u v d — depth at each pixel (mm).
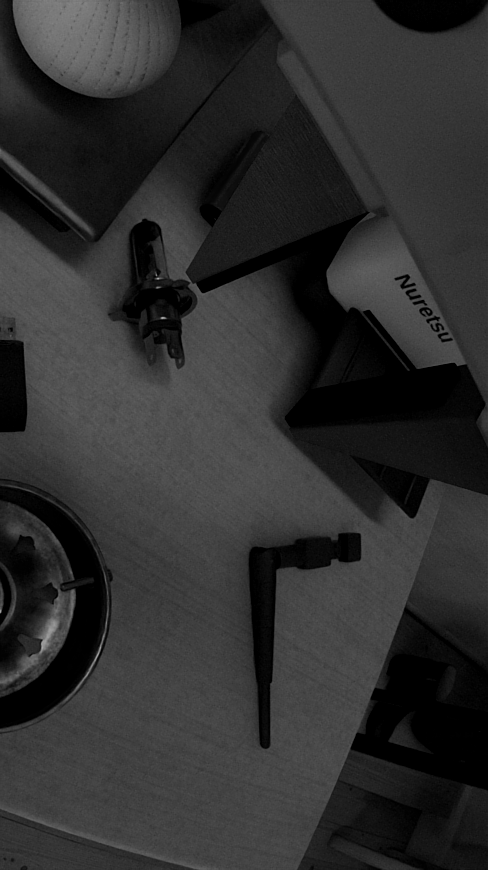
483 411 71
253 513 402
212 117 404
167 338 329
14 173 279
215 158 403
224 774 373
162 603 356
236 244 80
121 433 348
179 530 367
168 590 360
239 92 421
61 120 292
